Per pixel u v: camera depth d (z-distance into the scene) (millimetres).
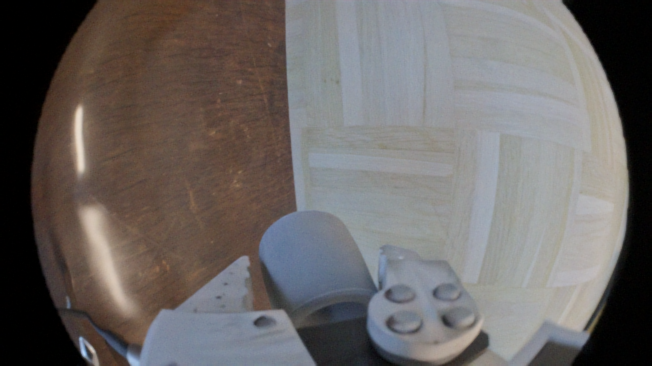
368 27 214
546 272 175
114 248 124
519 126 169
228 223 230
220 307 54
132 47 110
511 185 188
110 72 99
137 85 128
